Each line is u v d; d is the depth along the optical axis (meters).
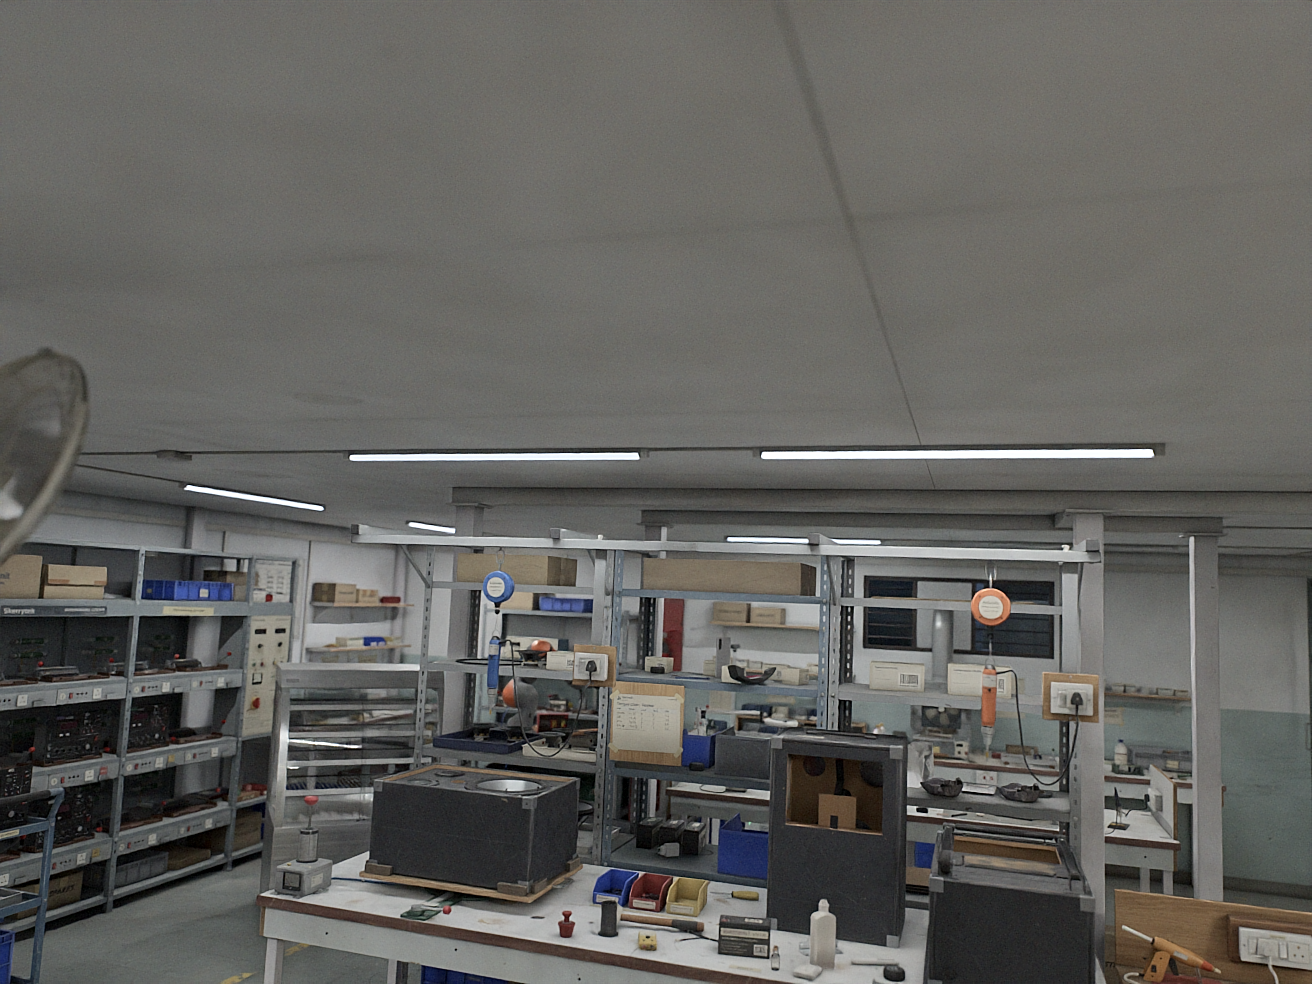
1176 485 3.542
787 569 3.702
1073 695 2.785
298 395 2.546
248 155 1.122
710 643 8.113
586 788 7.955
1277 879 6.700
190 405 2.761
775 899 3.118
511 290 1.583
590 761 3.908
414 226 1.321
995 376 2.022
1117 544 6.447
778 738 3.169
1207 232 1.227
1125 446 2.734
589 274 1.488
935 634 7.372
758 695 7.943
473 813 3.253
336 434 3.181
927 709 7.477
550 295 1.601
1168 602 7.088
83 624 5.764
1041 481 3.588
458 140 1.062
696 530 6.883
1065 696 2.812
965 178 1.103
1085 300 1.511
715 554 8.164
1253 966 2.879
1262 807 6.772
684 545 3.256
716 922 3.162
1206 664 4.514
